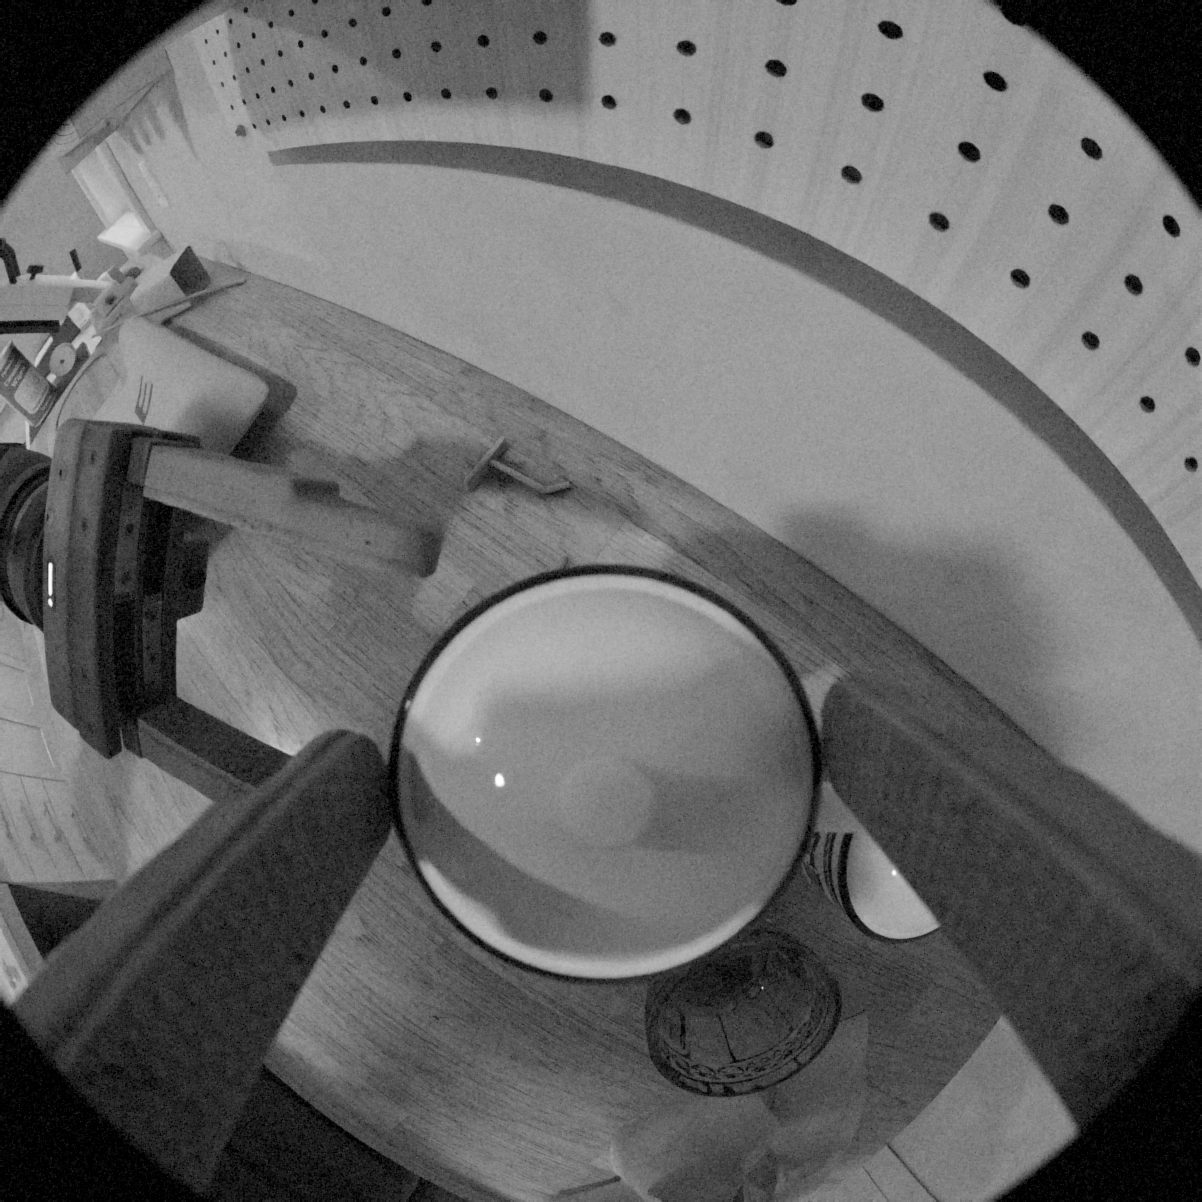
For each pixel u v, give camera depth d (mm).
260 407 319
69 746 268
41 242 448
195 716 134
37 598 94
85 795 255
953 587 224
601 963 80
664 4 57
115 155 246
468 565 305
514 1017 224
